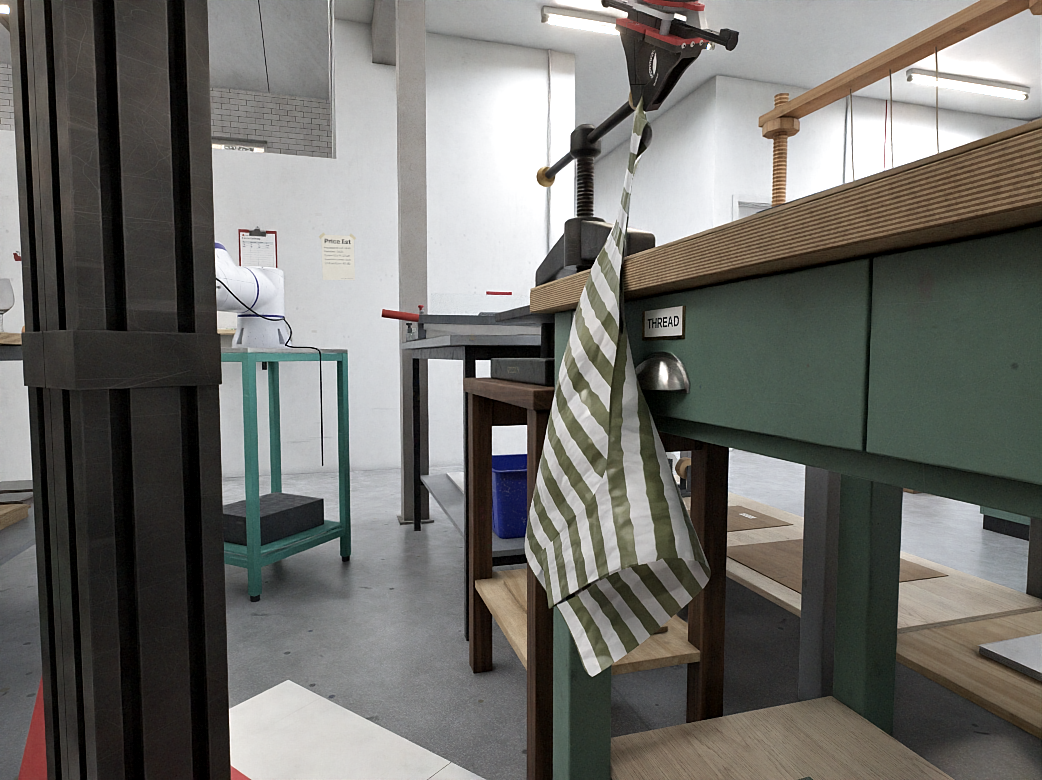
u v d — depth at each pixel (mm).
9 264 3593
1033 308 296
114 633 268
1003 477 312
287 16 8361
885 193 340
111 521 265
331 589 2079
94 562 261
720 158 4871
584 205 1289
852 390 400
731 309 520
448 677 1512
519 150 4408
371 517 3001
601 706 917
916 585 1664
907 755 958
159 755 286
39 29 258
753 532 2161
